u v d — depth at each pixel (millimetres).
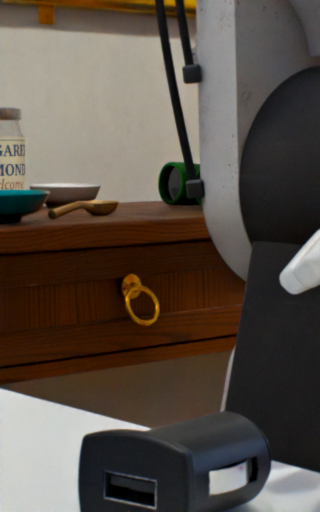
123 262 1329
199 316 1405
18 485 292
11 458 317
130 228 1304
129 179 1745
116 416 1756
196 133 1820
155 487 243
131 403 1773
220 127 792
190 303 1403
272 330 760
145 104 1755
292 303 750
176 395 1827
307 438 721
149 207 1574
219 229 809
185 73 800
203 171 809
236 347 783
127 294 1315
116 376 1752
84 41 1680
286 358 746
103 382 1738
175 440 249
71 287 1295
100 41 1697
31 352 1260
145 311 1361
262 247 779
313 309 735
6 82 1604
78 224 1263
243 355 777
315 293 736
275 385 750
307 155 735
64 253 1279
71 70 1669
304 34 807
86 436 253
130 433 246
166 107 1780
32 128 1635
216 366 1875
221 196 797
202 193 808
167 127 1784
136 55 1739
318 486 290
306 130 742
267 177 761
